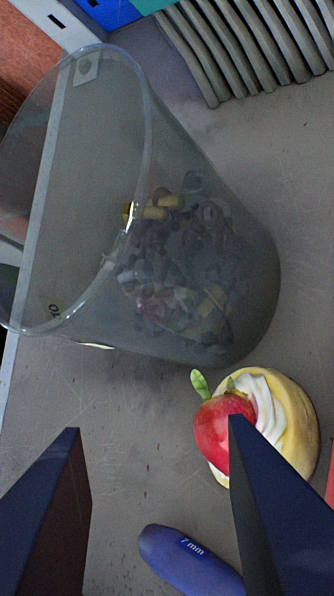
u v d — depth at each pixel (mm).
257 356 452
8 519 53
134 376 531
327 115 465
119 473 514
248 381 396
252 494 53
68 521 60
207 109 554
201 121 555
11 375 653
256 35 459
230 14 448
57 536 56
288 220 464
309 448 388
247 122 517
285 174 477
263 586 52
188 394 486
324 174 453
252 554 56
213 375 475
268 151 494
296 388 404
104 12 657
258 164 498
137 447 508
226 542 431
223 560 429
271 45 467
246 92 524
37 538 51
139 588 471
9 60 868
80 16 658
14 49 841
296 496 52
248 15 444
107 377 553
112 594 487
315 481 398
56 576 56
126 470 510
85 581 509
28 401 621
